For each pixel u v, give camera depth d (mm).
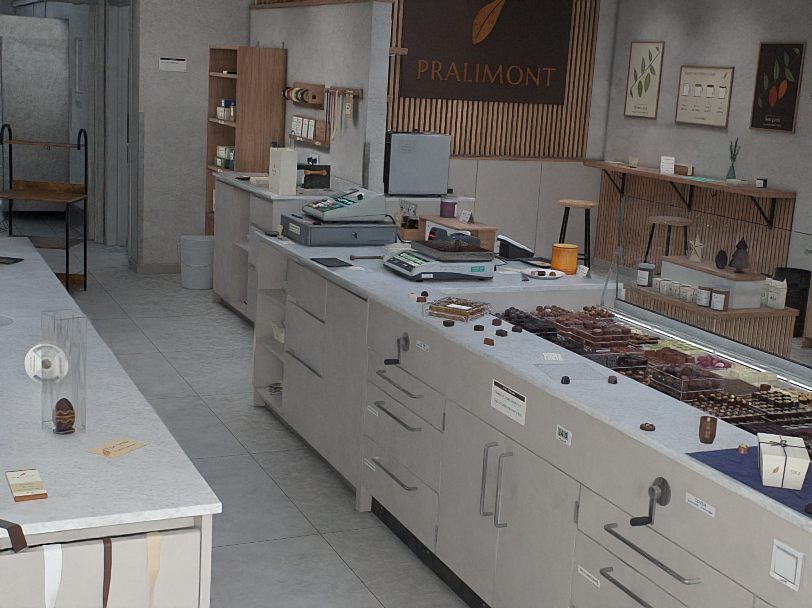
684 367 3395
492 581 3416
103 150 9989
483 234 5144
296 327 5003
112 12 9618
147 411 2506
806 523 2210
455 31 9496
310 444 4880
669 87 9513
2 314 3324
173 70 8643
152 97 8623
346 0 6943
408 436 3944
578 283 4616
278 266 5542
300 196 6707
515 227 10167
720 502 2460
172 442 2316
